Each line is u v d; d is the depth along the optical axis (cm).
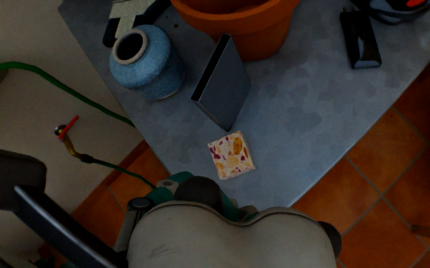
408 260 88.6
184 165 31.0
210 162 30.3
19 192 7.1
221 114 25.8
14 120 65.9
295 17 31.4
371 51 26.7
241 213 14.8
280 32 26.0
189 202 9.1
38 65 60.2
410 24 27.1
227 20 20.2
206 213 8.6
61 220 7.5
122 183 130.2
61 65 65.4
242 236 8.4
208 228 8.1
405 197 94.6
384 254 92.1
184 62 34.1
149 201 16.4
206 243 7.6
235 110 29.1
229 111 27.5
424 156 95.5
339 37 29.3
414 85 102.4
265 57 30.5
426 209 90.9
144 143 124.9
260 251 7.9
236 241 8.1
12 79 57.2
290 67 30.2
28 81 61.2
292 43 30.7
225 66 22.3
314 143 27.7
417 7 25.0
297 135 28.3
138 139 120.1
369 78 27.4
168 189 18.5
